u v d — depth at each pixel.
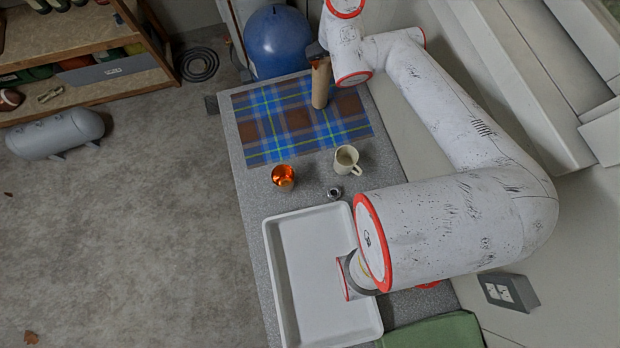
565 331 0.470
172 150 1.974
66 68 1.901
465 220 0.247
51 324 1.633
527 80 0.378
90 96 2.007
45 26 1.637
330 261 0.841
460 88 0.394
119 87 2.025
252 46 1.316
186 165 1.934
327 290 0.815
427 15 0.599
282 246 0.858
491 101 0.476
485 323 0.701
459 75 0.553
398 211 0.255
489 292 0.592
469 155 0.337
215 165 1.929
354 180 0.923
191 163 1.938
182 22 2.114
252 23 1.309
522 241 0.249
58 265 1.740
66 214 1.844
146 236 1.784
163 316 1.632
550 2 0.408
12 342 1.608
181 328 1.609
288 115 1.006
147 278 1.702
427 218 0.249
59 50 1.579
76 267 1.733
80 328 1.623
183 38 2.250
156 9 1.964
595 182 0.361
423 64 0.437
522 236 0.248
